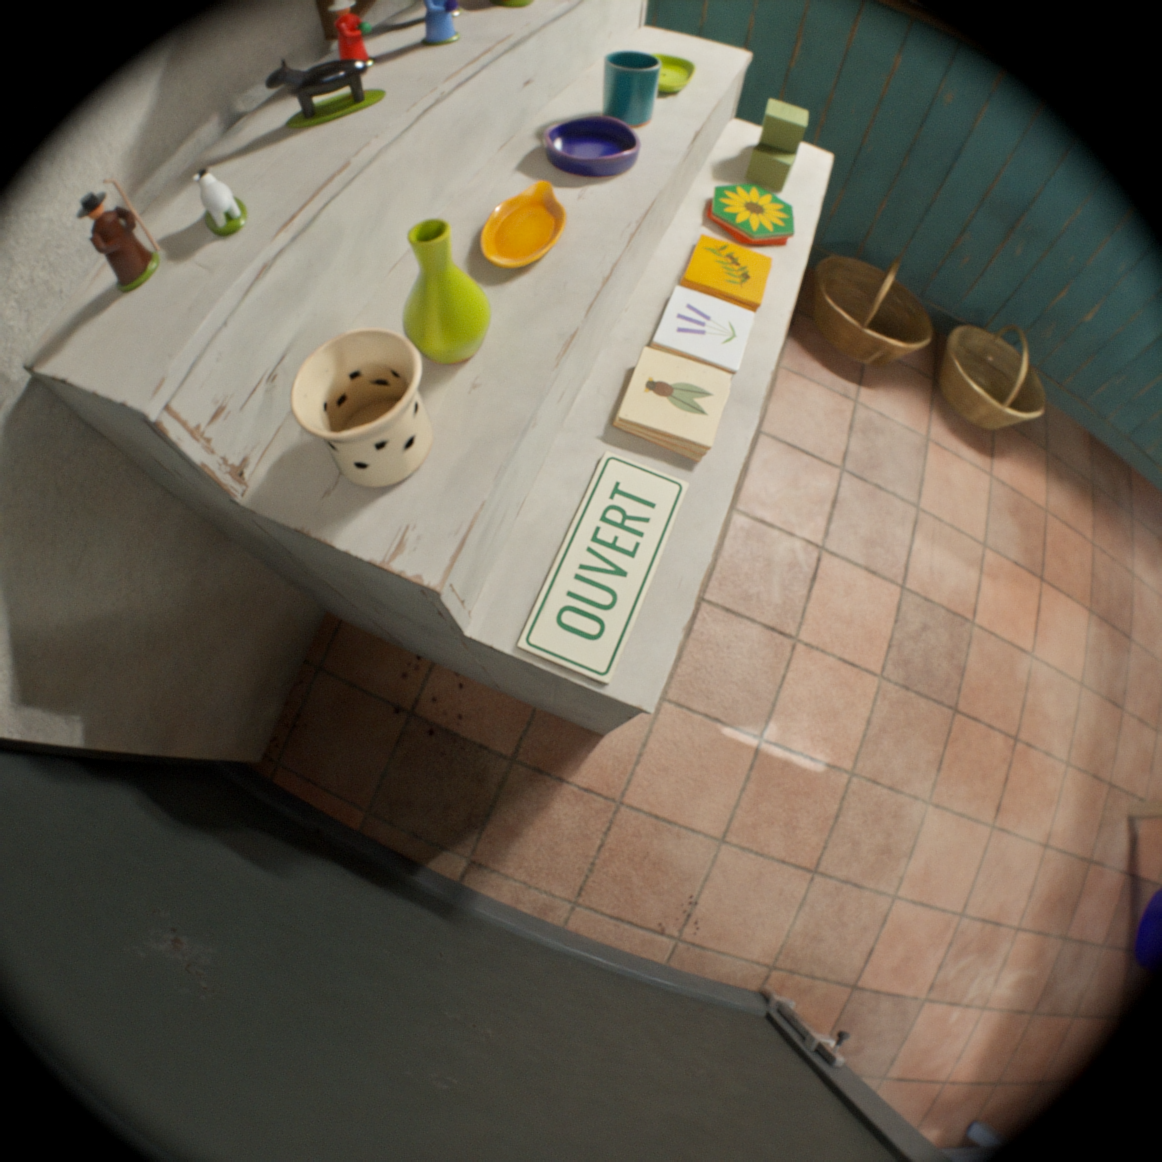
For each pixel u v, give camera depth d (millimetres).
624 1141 393
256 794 1014
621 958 1004
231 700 979
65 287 366
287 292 424
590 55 659
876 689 1213
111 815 560
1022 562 1293
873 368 1422
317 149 392
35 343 363
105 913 373
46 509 459
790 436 1359
